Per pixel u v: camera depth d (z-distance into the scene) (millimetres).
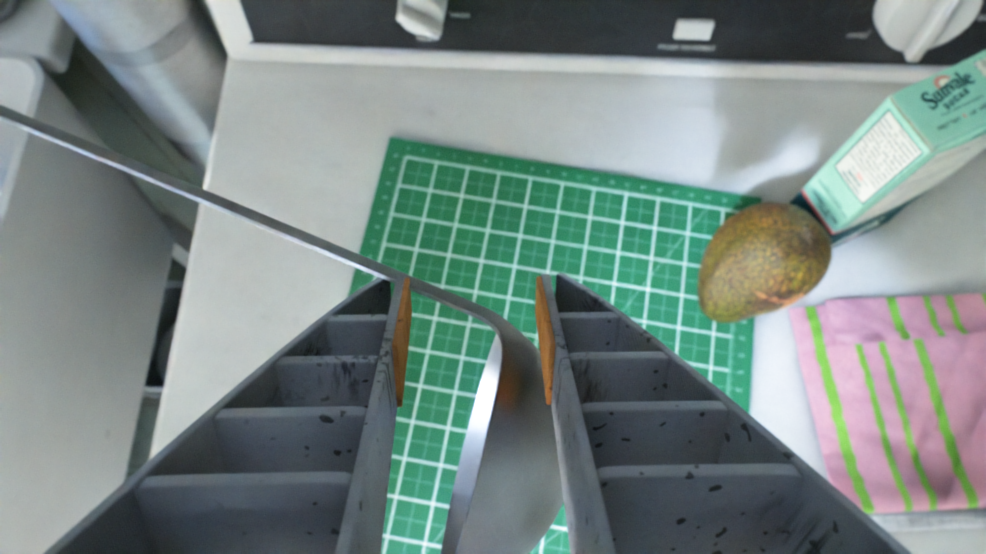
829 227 470
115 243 789
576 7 530
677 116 573
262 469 108
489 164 553
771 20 535
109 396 796
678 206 543
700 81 585
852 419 481
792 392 498
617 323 131
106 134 1014
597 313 131
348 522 84
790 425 490
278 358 117
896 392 486
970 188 554
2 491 617
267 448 106
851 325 507
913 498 456
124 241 810
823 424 484
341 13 541
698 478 92
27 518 656
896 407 482
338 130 566
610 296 517
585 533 91
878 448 473
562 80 584
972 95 376
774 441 98
